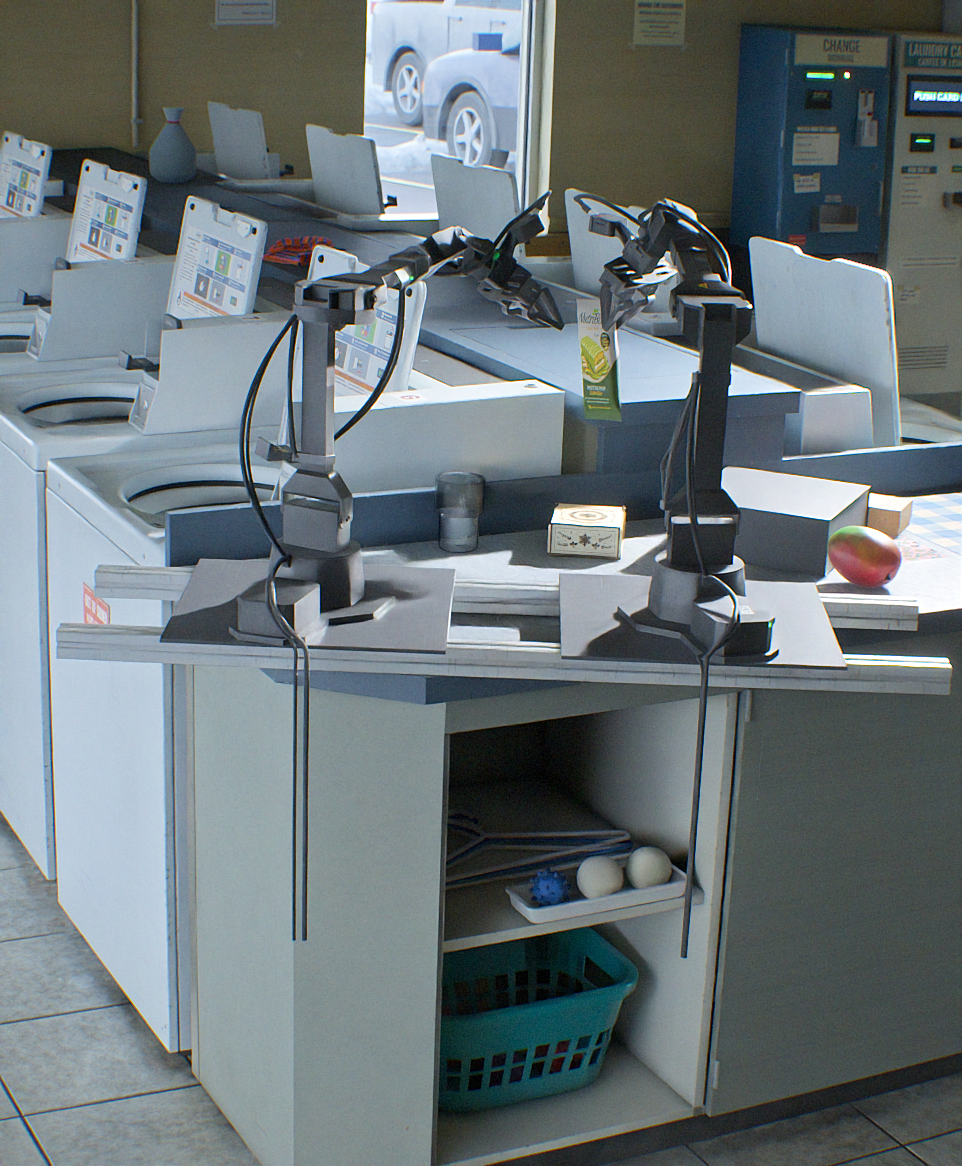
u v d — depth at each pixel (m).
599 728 3.681
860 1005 3.594
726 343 3.008
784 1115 3.672
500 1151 3.376
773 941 3.469
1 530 4.460
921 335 8.518
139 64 7.244
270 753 3.239
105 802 3.935
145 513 3.766
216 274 4.560
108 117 7.250
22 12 7.017
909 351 8.514
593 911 3.340
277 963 3.311
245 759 3.340
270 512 3.509
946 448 4.069
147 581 3.287
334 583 3.097
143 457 4.077
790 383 4.017
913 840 3.540
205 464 4.097
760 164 8.130
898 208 8.305
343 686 3.058
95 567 3.835
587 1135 3.441
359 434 3.603
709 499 3.084
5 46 7.026
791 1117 3.681
